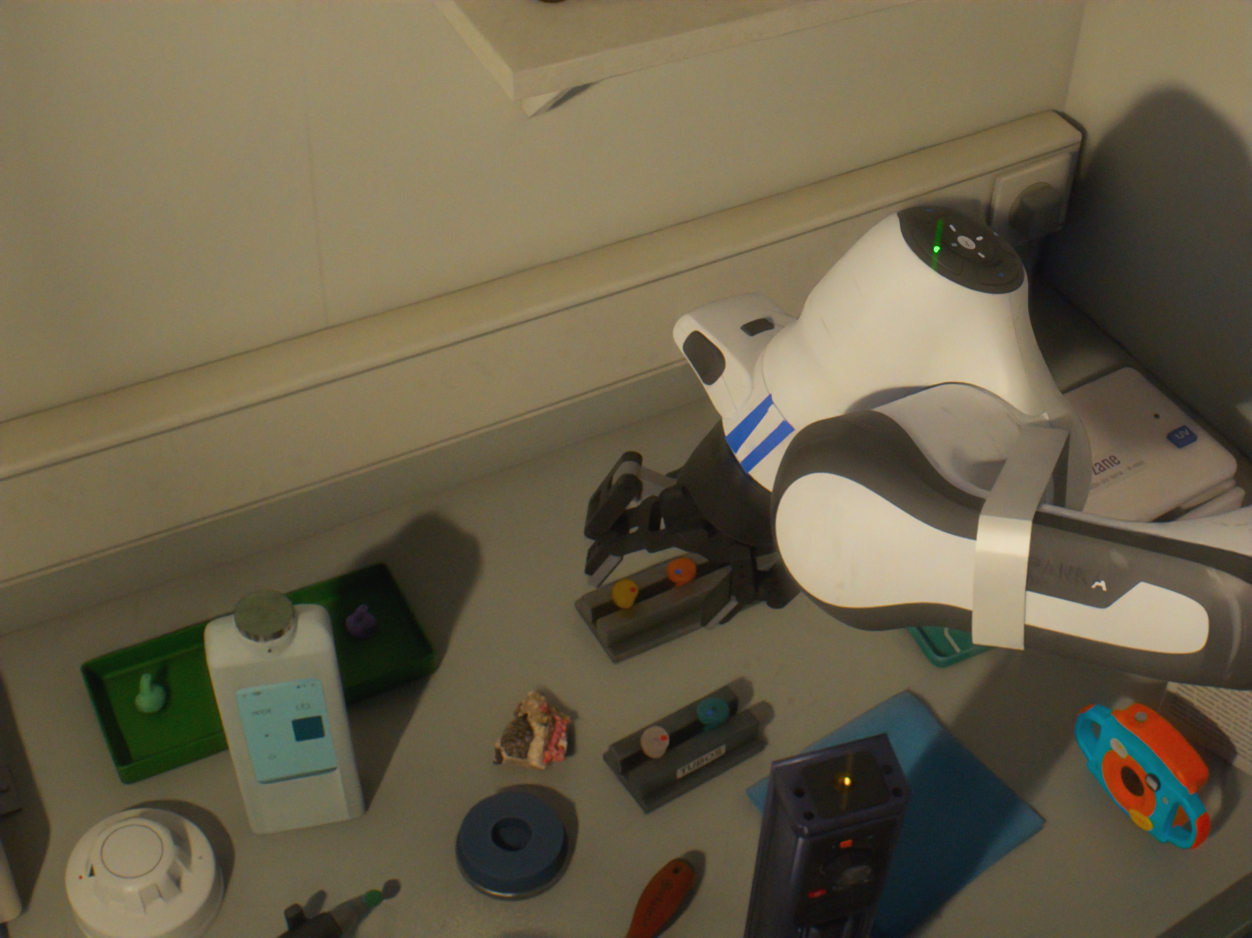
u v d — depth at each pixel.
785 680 1.163
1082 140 1.539
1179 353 1.487
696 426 1.382
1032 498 0.706
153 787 0.987
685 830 1.039
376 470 1.218
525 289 1.211
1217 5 1.362
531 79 0.957
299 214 1.088
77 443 1.000
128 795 0.977
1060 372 1.505
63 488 1.004
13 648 1.057
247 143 1.038
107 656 1.048
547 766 1.066
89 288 1.009
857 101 1.375
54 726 1.010
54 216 0.971
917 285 0.800
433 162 1.139
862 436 0.733
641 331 1.273
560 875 0.988
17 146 0.935
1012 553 0.684
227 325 1.091
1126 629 0.665
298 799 0.968
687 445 1.360
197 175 1.025
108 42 0.945
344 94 1.068
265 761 0.940
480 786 1.042
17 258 0.966
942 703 1.163
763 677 1.162
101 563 1.093
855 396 0.828
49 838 0.934
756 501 0.881
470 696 1.106
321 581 1.171
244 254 1.074
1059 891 1.033
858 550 0.714
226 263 1.068
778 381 0.854
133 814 0.938
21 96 0.923
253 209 1.063
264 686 0.907
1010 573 0.683
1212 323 1.443
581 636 1.170
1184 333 1.476
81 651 1.069
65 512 1.013
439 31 1.093
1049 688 1.187
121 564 1.105
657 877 0.981
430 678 1.113
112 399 1.041
